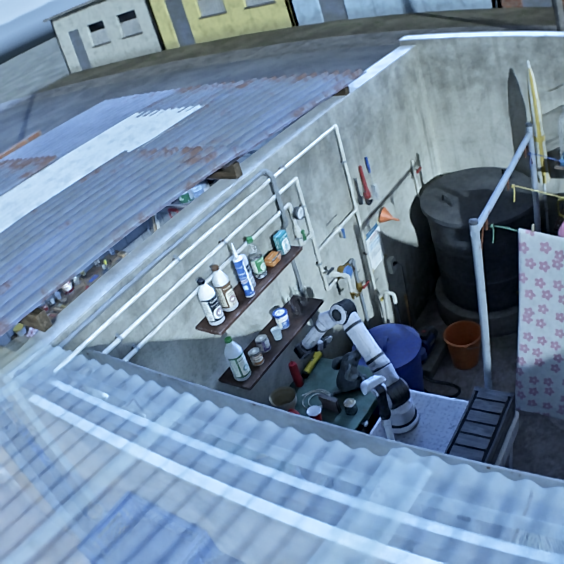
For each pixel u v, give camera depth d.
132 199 2.819
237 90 4.368
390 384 2.847
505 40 4.085
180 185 2.809
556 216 4.742
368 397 3.376
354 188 3.992
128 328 2.563
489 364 2.929
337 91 3.711
